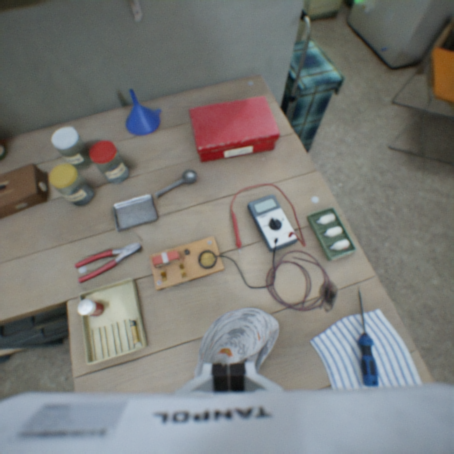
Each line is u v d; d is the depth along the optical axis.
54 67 0.706
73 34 0.651
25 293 0.628
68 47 0.674
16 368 1.341
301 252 0.650
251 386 0.130
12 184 0.704
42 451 0.075
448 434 0.075
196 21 0.715
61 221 0.707
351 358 0.547
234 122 0.735
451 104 2.007
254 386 0.128
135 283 0.631
